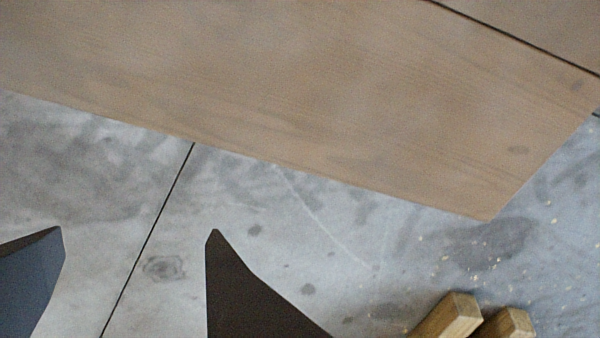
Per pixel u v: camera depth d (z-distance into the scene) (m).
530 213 1.827
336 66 0.397
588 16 0.394
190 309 1.937
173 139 1.469
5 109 1.351
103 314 1.900
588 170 1.731
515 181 0.492
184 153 1.503
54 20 0.350
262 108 0.412
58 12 0.347
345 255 1.849
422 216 1.772
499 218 1.824
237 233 1.722
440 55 0.401
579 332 2.364
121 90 0.388
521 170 0.485
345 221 1.745
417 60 0.401
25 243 0.153
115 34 0.361
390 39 0.388
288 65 0.391
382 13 0.374
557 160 1.686
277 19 0.368
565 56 0.414
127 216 1.624
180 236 1.702
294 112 0.418
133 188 1.559
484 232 1.860
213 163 1.536
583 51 0.413
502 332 2.134
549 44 0.405
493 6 0.380
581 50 0.412
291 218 1.708
